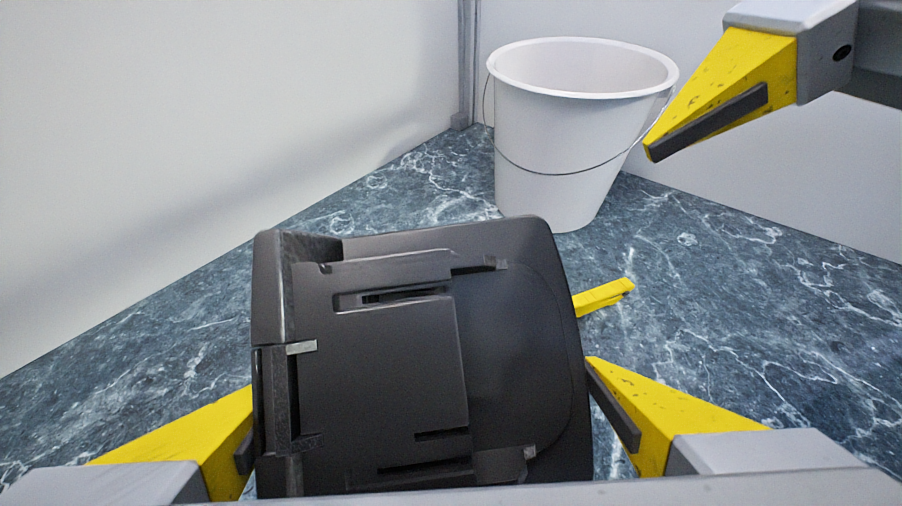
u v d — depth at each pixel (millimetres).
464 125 899
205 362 442
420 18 672
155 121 431
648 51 506
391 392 74
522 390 88
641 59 515
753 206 614
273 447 72
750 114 88
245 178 554
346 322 76
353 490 71
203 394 412
